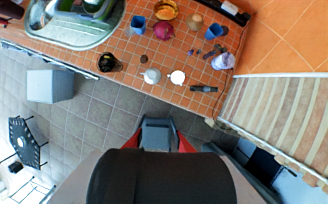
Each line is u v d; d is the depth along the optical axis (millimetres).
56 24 512
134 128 1616
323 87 157
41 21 593
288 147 220
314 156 143
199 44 591
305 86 212
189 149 119
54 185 1728
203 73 618
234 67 621
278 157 239
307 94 202
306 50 208
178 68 608
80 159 1667
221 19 568
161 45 583
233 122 512
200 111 653
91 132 1595
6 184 1789
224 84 634
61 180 1743
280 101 298
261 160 1160
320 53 162
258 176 1090
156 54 590
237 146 1721
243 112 468
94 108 1539
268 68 372
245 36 588
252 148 1412
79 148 1631
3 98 1358
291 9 256
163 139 1396
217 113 661
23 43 497
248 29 568
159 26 488
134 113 1580
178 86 624
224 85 635
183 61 603
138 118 1595
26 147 1321
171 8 547
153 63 597
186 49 593
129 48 576
